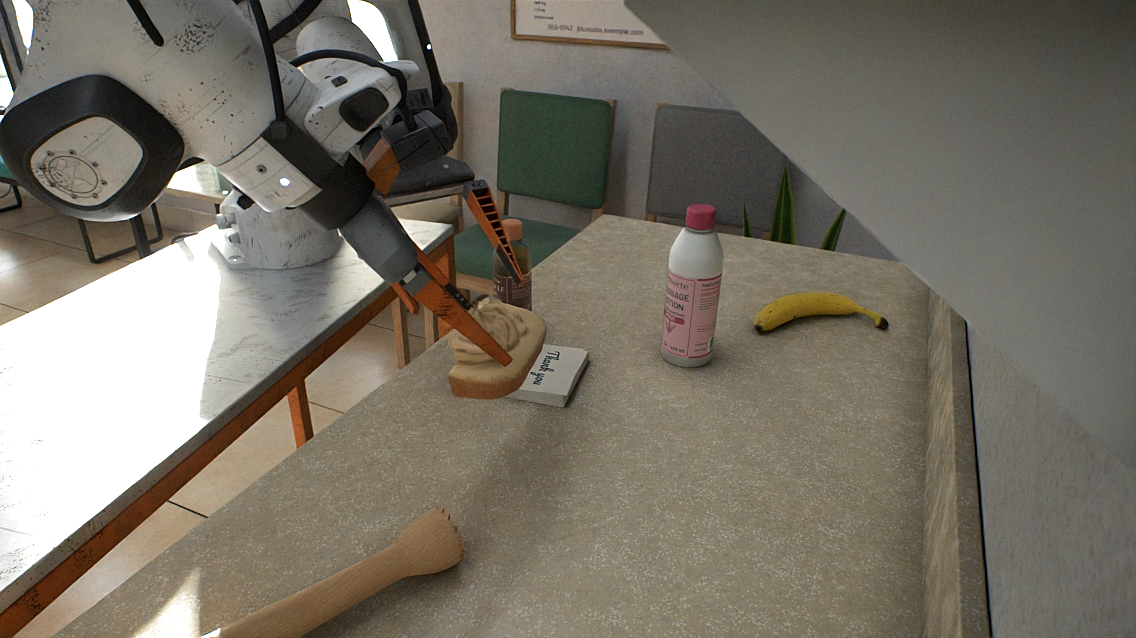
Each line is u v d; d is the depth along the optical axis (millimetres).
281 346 849
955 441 574
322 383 2485
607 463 699
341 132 485
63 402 738
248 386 770
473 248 2322
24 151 429
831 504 652
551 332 938
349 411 770
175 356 824
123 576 1715
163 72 424
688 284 814
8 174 3295
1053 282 232
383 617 534
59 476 636
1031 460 414
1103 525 293
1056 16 205
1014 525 419
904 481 683
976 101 221
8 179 3308
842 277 1114
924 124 229
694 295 818
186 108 441
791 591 563
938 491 588
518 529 618
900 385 836
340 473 679
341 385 2475
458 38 2655
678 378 841
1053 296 233
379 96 488
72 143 430
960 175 231
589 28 2427
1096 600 283
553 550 597
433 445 720
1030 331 241
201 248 1118
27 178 443
